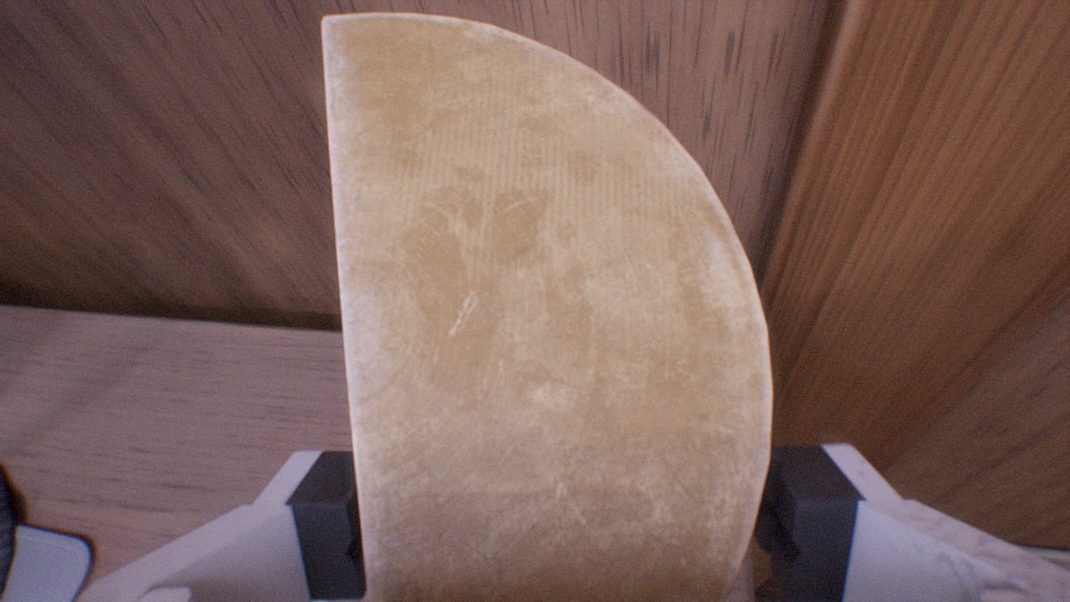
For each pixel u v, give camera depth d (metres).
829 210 0.201
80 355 0.324
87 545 0.250
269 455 0.264
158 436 0.281
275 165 0.260
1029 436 0.338
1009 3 0.135
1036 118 0.158
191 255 0.342
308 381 0.286
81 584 0.239
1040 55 0.144
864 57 0.154
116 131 0.260
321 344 0.298
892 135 0.172
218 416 0.282
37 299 0.444
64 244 0.360
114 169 0.284
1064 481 0.379
